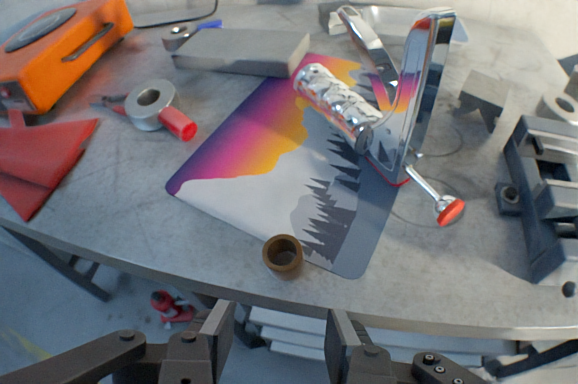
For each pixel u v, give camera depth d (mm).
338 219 312
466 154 348
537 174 281
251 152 384
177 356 79
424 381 75
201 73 524
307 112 421
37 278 1250
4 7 829
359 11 538
